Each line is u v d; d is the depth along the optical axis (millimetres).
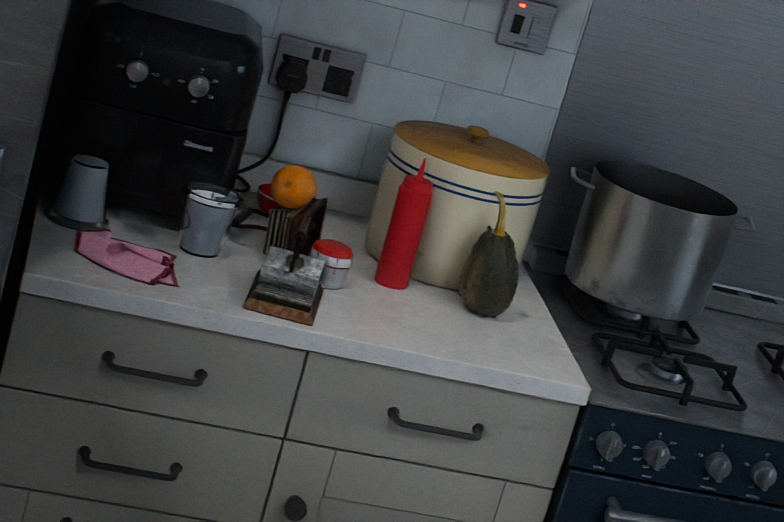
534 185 2951
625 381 2780
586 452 2737
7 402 2531
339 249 2764
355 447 2668
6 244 2356
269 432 2631
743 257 3381
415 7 3102
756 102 3296
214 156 2777
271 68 3072
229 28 2798
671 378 2877
